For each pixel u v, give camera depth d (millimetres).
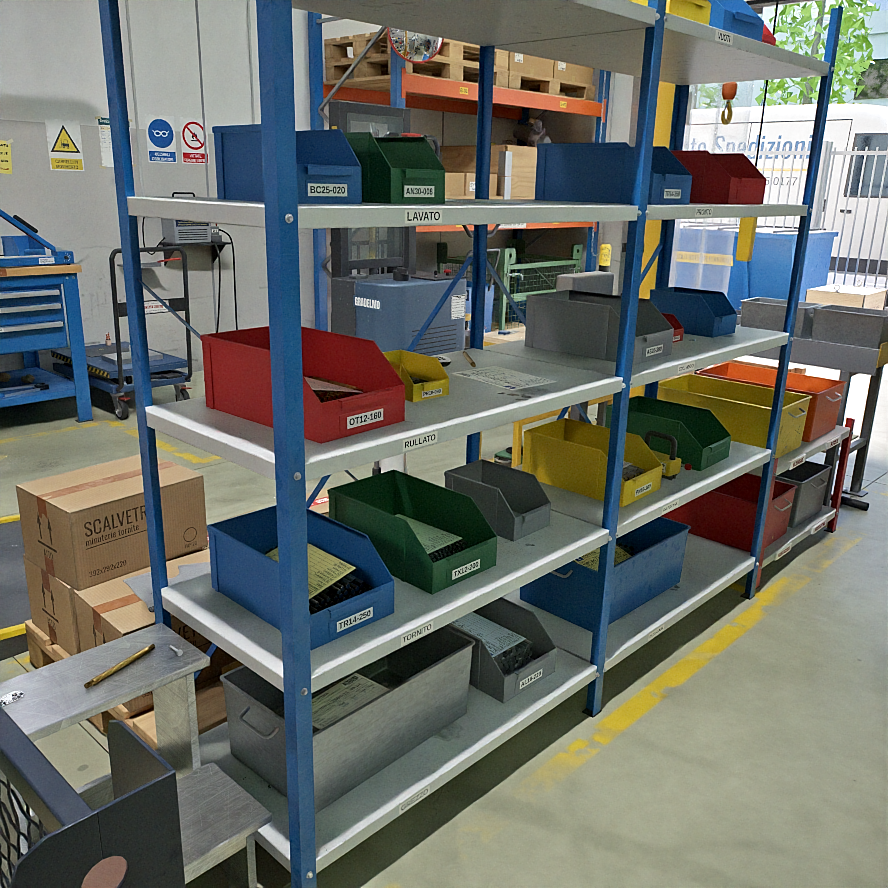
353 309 5182
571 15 1696
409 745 1896
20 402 4624
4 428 4734
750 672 2527
